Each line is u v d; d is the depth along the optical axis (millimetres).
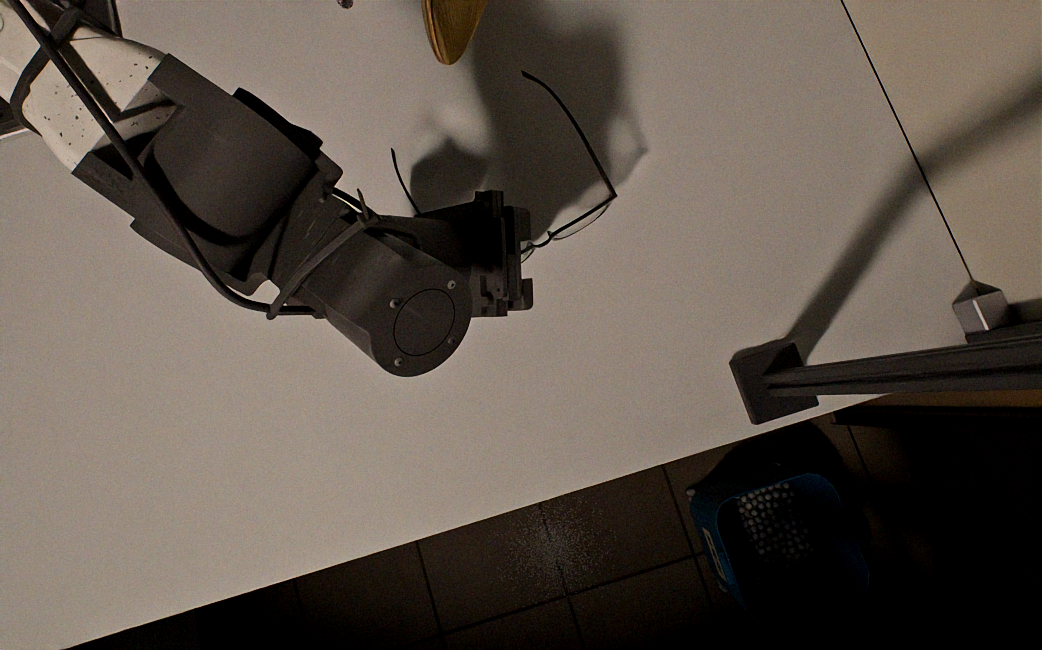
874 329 513
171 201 233
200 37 603
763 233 533
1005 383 244
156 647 1274
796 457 1276
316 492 518
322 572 1296
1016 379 238
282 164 251
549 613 1253
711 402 511
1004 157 448
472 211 352
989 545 836
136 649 1270
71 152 235
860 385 353
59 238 575
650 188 547
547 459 511
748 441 1287
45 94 237
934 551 973
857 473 1144
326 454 524
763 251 530
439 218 376
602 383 519
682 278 531
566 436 513
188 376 543
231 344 546
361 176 566
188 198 234
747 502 1236
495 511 506
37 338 559
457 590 1272
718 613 1233
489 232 350
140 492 528
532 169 557
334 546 510
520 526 1286
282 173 254
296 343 542
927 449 906
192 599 509
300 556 510
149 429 537
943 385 282
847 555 1088
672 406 512
